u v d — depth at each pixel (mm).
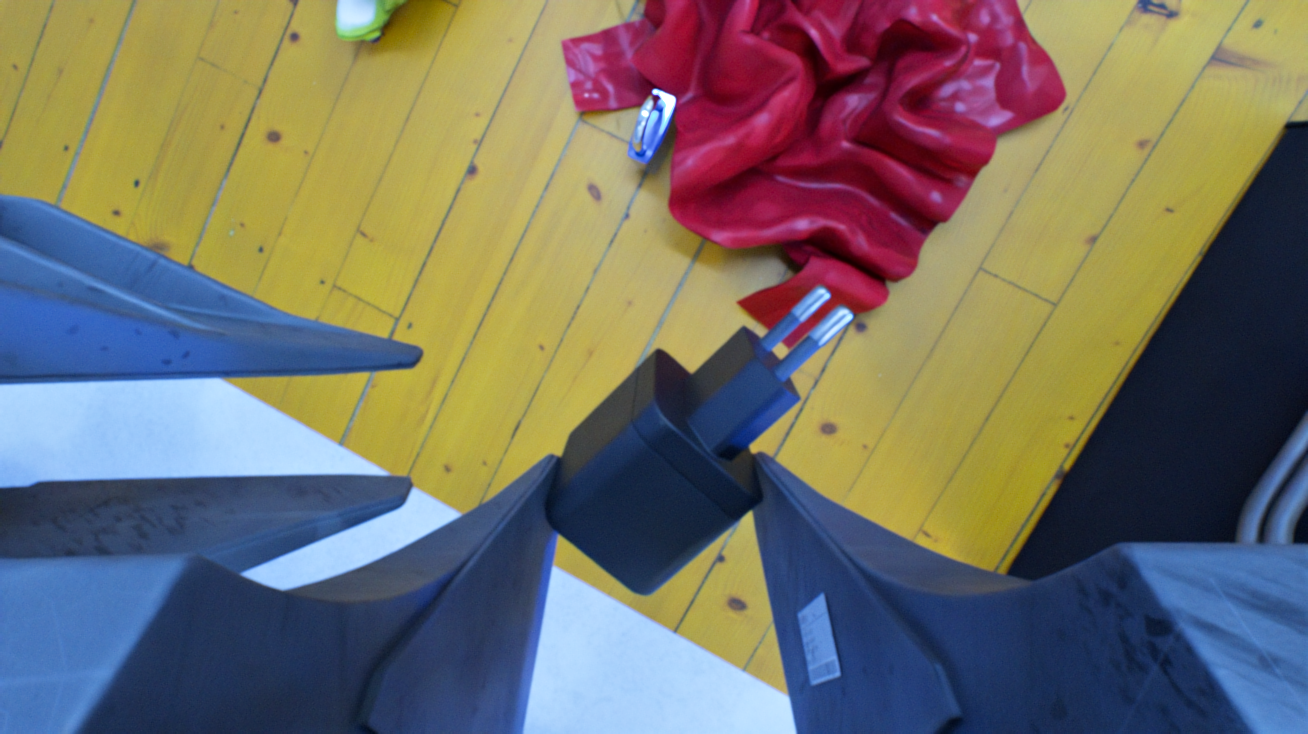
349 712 54
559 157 400
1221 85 355
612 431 126
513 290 411
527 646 116
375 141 414
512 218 407
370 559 440
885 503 394
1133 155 362
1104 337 372
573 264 405
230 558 101
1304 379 281
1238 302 326
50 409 459
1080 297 371
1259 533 260
